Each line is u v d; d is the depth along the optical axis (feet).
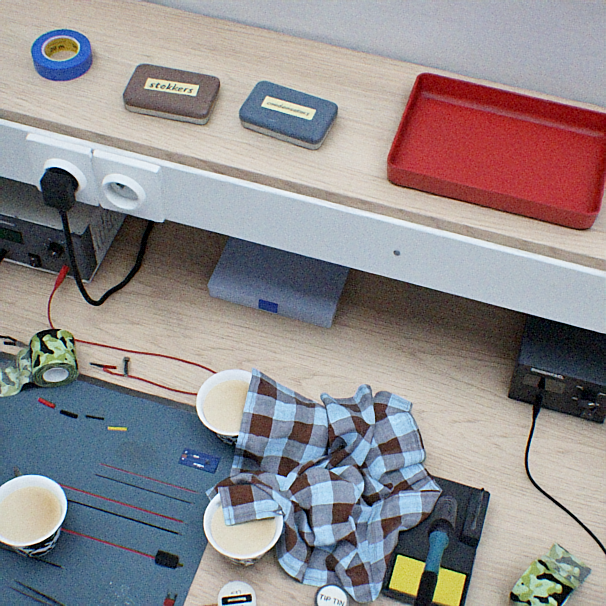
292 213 3.889
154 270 4.902
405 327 4.757
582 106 4.043
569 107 3.905
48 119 3.926
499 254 3.729
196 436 4.404
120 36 4.198
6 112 3.960
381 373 4.614
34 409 4.457
